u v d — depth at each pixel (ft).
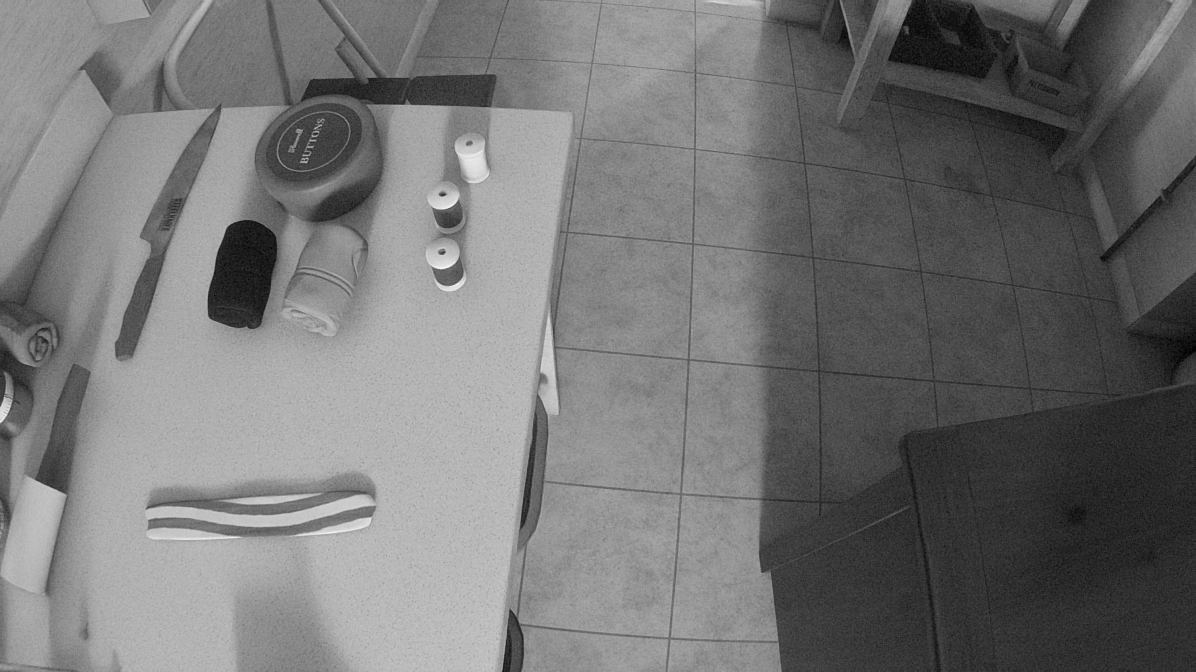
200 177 2.127
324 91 4.225
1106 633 1.798
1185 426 2.141
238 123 2.235
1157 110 4.590
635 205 5.650
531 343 1.867
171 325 1.876
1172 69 4.261
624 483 4.660
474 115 2.224
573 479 4.669
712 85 6.291
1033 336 5.178
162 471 1.675
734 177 5.800
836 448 4.768
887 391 4.960
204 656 1.457
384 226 2.029
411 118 2.221
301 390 1.796
